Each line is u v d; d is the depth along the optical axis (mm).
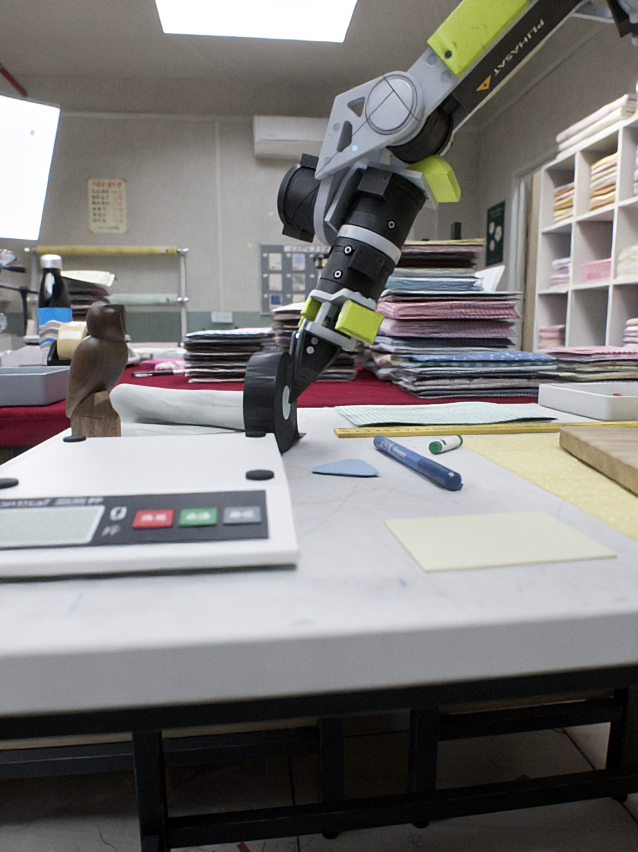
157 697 186
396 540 272
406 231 473
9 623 193
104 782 1080
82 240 4578
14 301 4588
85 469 320
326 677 193
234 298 4806
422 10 3517
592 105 3258
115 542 234
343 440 528
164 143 4536
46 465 330
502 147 4427
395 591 218
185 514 254
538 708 990
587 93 3300
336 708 233
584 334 2998
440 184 456
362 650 193
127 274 4666
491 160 4633
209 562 231
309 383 462
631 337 2571
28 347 1401
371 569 239
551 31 417
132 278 4676
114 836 959
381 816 817
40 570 222
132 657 183
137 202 4584
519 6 375
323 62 4220
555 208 3165
